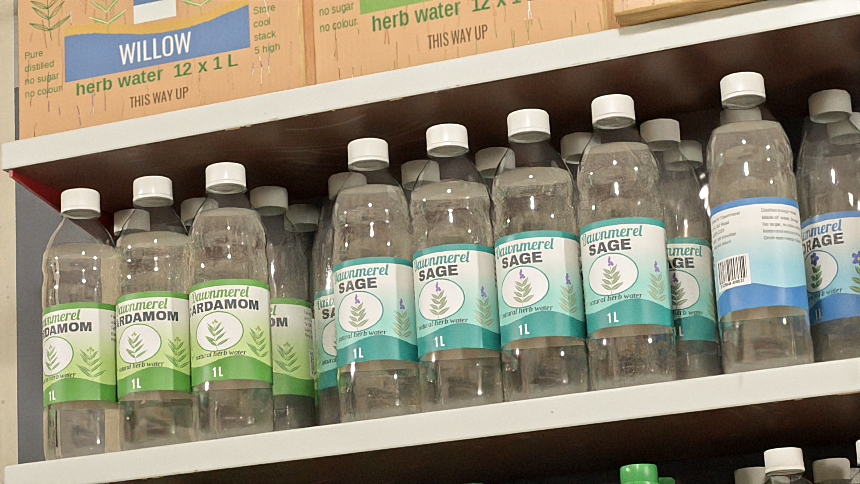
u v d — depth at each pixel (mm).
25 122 2275
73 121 2253
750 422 1996
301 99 2140
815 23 1963
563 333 2015
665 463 2207
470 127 2202
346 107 2121
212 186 2224
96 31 2266
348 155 2160
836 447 2177
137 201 2251
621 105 2055
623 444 2077
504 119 2183
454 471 2181
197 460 2100
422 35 2125
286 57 2178
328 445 2052
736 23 1988
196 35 2221
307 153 2256
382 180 2366
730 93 2016
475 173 2386
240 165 2205
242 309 2143
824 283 2026
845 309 2010
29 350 2552
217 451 2094
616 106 2054
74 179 2300
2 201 2610
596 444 2068
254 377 2131
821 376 1892
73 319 2203
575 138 2165
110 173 2286
